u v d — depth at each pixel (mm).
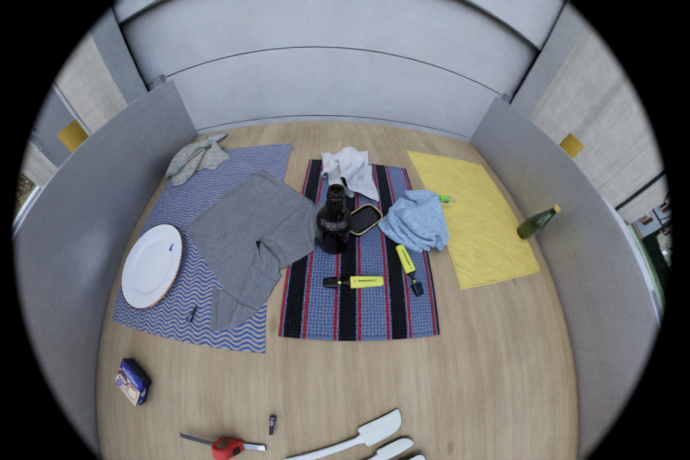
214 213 437
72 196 157
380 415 245
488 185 625
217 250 384
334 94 925
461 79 767
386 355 308
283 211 457
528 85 574
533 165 481
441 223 434
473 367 290
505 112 547
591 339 218
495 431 199
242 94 829
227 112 911
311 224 419
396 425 229
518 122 496
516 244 477
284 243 402
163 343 257
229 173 524
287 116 1040
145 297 284
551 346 294
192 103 774
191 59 531
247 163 554
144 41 304
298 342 310
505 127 575
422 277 394
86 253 208
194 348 270
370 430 223
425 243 407
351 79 840
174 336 271
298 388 265
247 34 517
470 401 250
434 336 329
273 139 640
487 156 736
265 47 606
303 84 846
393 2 424
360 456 197
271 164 555
